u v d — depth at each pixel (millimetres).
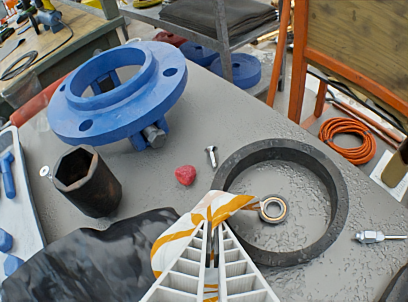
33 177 354
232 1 1297
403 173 866
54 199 320
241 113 362
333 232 209
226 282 74
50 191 330
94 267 212
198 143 340
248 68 1500
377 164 1085
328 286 198
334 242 225
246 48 2061
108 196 257
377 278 186
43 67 623
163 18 1427
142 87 325
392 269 186
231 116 361
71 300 213
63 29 772
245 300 66
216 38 1162
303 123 1365
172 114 384
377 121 1347
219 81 417
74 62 708
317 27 750
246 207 177
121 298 204
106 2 648
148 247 230
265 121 345
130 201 300
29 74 603
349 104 1477
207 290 158
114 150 358
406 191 949
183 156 330
